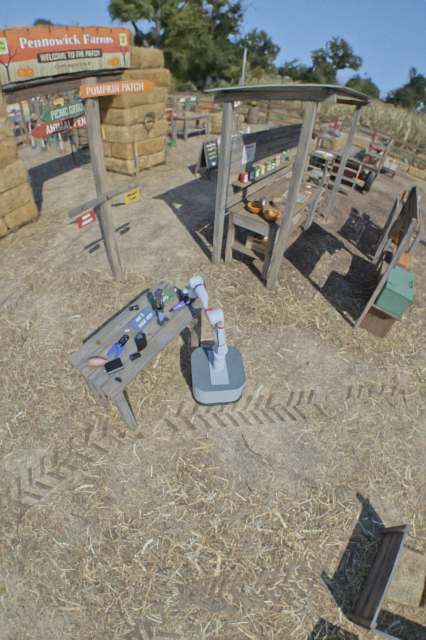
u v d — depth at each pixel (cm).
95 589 143.6
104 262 388.1
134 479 205.6
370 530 181.2
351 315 349.3
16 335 290.2
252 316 335.5
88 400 248.6
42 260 386.6
